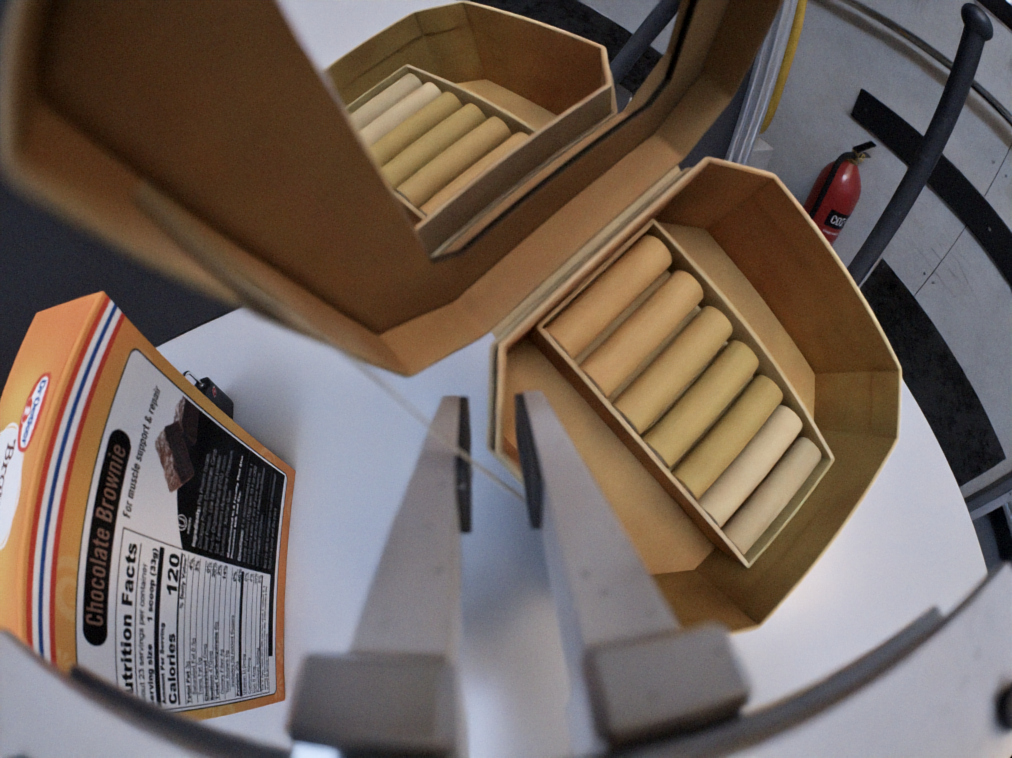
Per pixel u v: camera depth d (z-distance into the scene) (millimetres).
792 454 141
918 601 177
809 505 131
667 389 136
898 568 195
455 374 290
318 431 269
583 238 119
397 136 53
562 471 70
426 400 280
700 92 107
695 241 165
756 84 305
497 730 175
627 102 93
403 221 70
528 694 186
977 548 182
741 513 141
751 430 136
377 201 61
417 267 87
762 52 272
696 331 139
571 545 54
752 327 164
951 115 119
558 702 183
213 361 301
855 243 975
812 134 953
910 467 234
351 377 290
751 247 148
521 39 51
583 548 53
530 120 73
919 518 211
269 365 297
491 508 243
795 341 163
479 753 167
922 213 693
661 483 157
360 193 56
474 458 259
